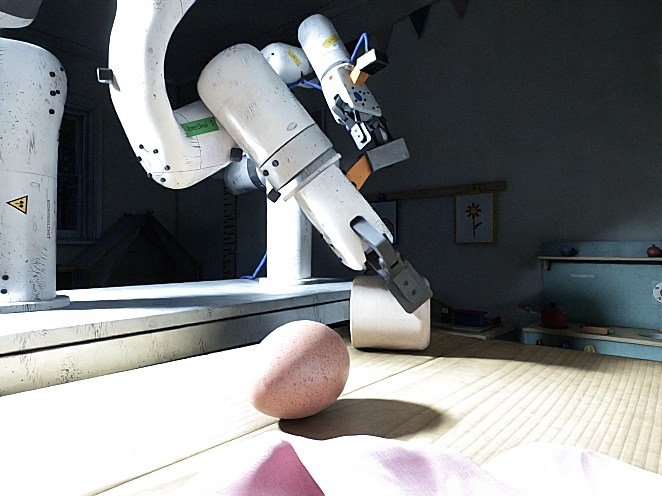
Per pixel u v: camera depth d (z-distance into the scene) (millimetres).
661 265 1835
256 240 3595
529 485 189
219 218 3930
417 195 2618
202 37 3522
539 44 2201
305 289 778
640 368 397
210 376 366
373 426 262
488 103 2364
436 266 2549
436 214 2554
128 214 4021
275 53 862
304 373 250
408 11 2695
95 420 270
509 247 2282
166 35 385
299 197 422
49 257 516
